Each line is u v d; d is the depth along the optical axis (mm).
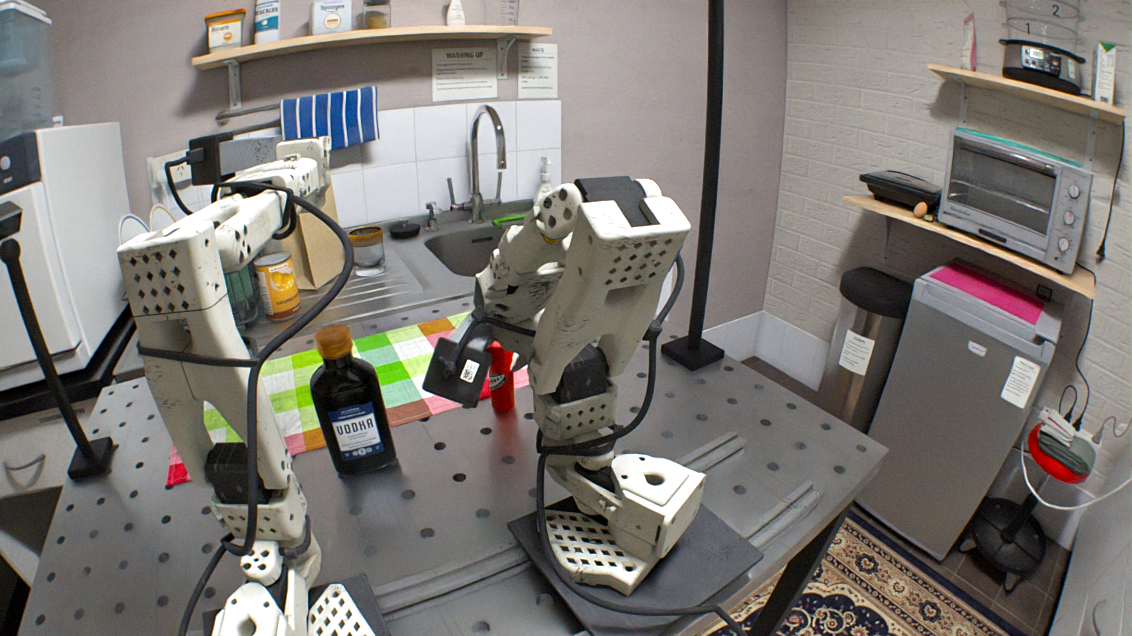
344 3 915
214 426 449
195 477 197
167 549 284
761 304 2304
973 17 930
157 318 162
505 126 1347
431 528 362
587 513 325
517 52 1281
